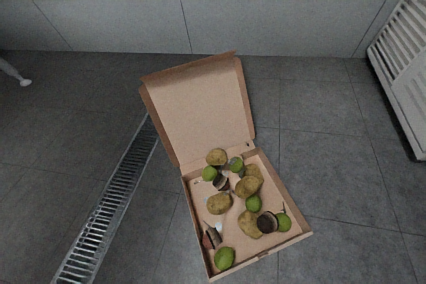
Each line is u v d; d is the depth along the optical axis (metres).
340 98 0.873
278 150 0.738
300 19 0.934
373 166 0.665
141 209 0.648
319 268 0.508
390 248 0.520
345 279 0.490
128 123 0.901
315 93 0.908
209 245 0.516
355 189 0.623
